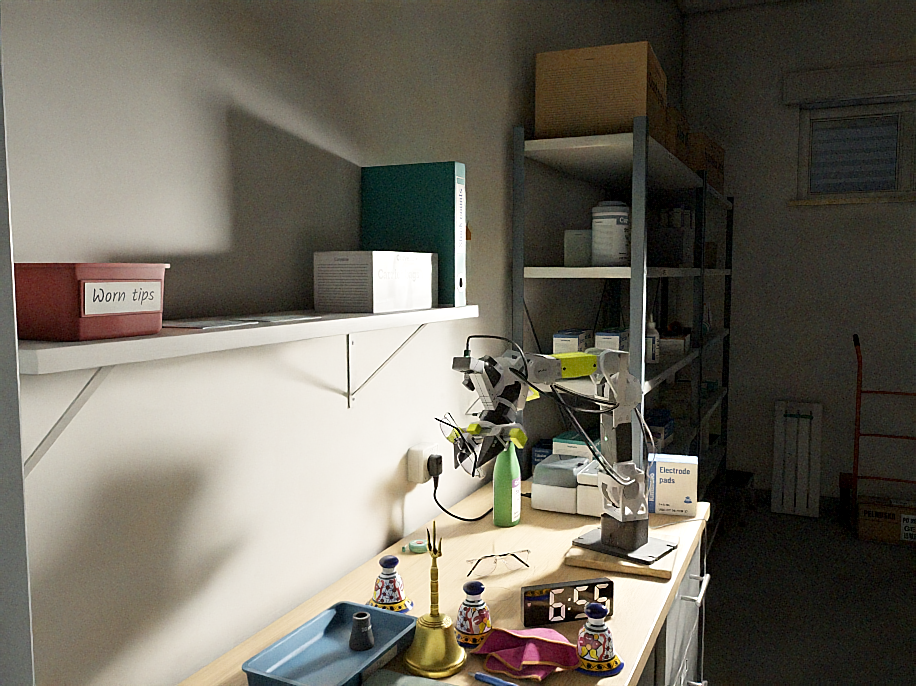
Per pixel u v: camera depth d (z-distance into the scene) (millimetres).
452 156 1889
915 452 4543
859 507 4234
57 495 925
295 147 1322
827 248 4655
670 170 2604
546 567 1522
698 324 3173
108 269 748
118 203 991
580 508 1834
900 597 3499
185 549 1119
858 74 4472
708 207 4100
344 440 1493
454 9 1871
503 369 1421
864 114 4666
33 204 884
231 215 1183
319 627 1224
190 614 1133
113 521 1001
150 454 1054
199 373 1133
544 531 1733
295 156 1323
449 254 1427
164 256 1064
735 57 4789
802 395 4778
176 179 1079
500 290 2209
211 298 1150
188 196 1101
